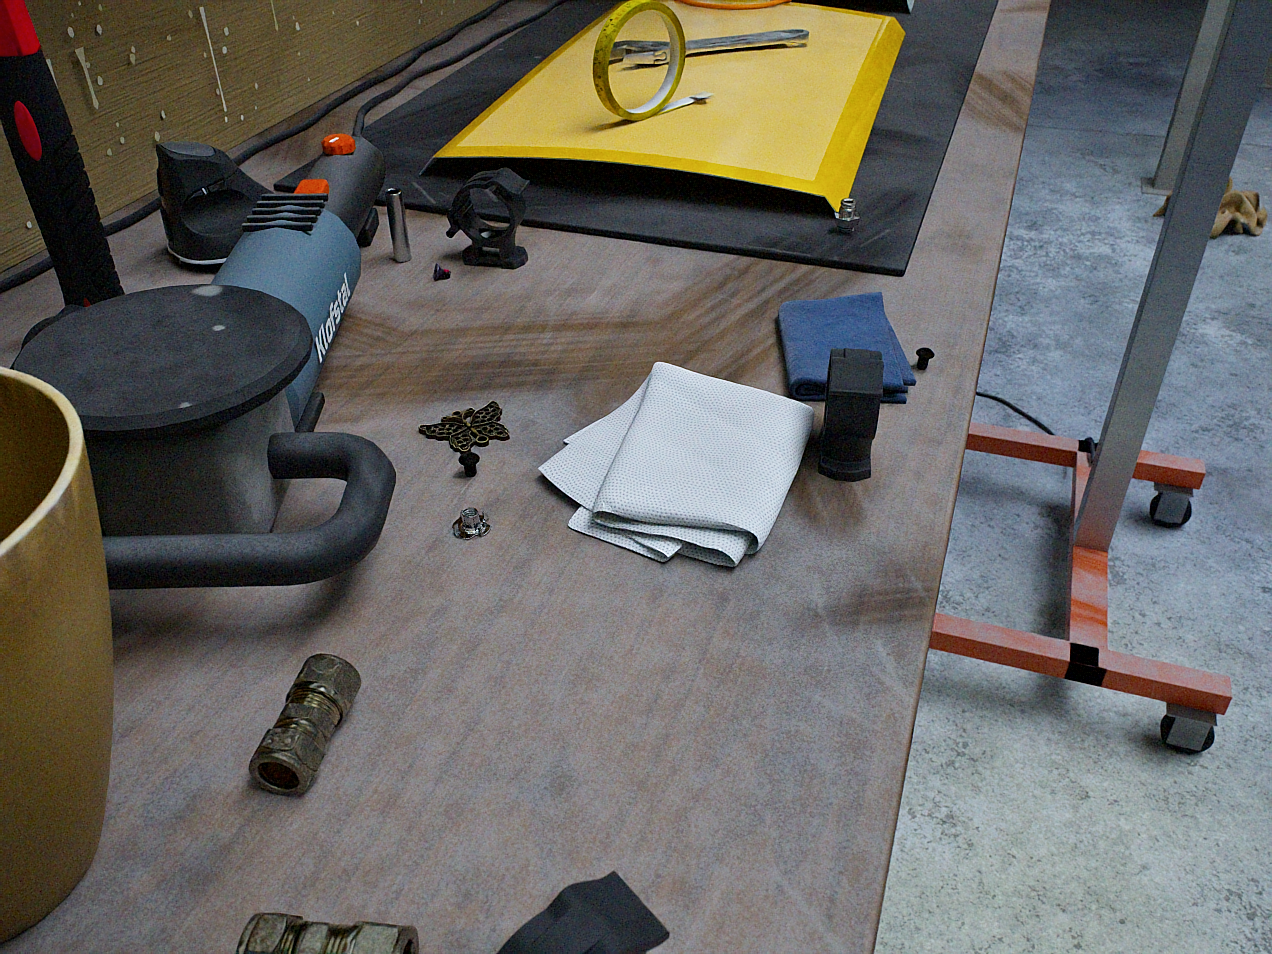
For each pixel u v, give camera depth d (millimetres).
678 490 529
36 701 306
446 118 1009
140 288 747
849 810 402
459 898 375
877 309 685
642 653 467
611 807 404
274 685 454
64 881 367
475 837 394
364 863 386
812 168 846
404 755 424
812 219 819
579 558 517
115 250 796
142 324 496
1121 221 2984
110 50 819
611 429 583
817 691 449
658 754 423
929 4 1327
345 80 1103
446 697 448
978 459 2098
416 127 989
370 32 1129
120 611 491
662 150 858
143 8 842
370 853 389
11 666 292
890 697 446
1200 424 2188
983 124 1001
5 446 365
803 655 465
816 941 361
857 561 514
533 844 392
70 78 790
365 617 486
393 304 727
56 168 619
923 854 1402
